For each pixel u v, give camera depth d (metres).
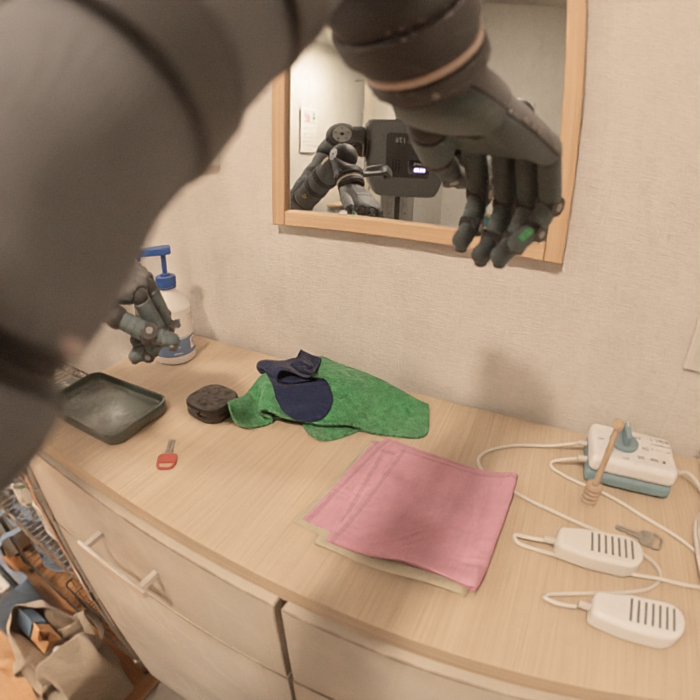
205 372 0.664
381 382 0.607
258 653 0.412
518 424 0.558
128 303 0.369
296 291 0.669
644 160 0.399
